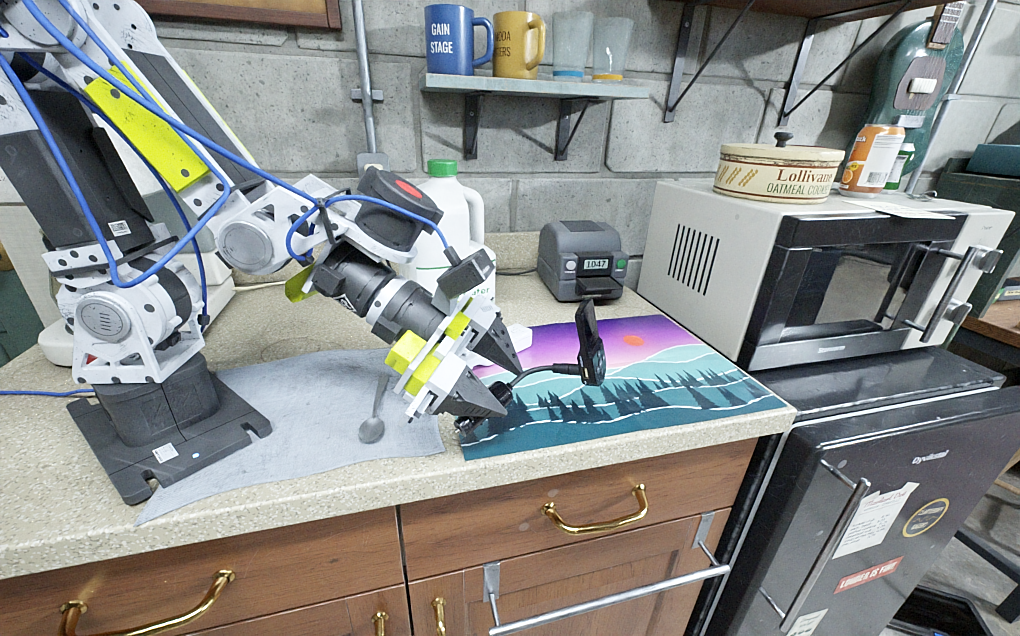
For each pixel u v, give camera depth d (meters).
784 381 0.697
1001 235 0.711
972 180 1.147
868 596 0.846
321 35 0.718
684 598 0.726
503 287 0.874
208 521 0.371
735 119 0.984
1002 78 1.134
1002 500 1.552
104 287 0.363
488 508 0.496
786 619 0.683
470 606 0.585
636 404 0.525
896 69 0.950
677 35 0.868
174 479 0.388
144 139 0.312
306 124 0.768
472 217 0.716
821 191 0.674
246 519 0.380
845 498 0.637
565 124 0.882
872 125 0.727
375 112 0.788
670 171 0.999
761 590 0.702
